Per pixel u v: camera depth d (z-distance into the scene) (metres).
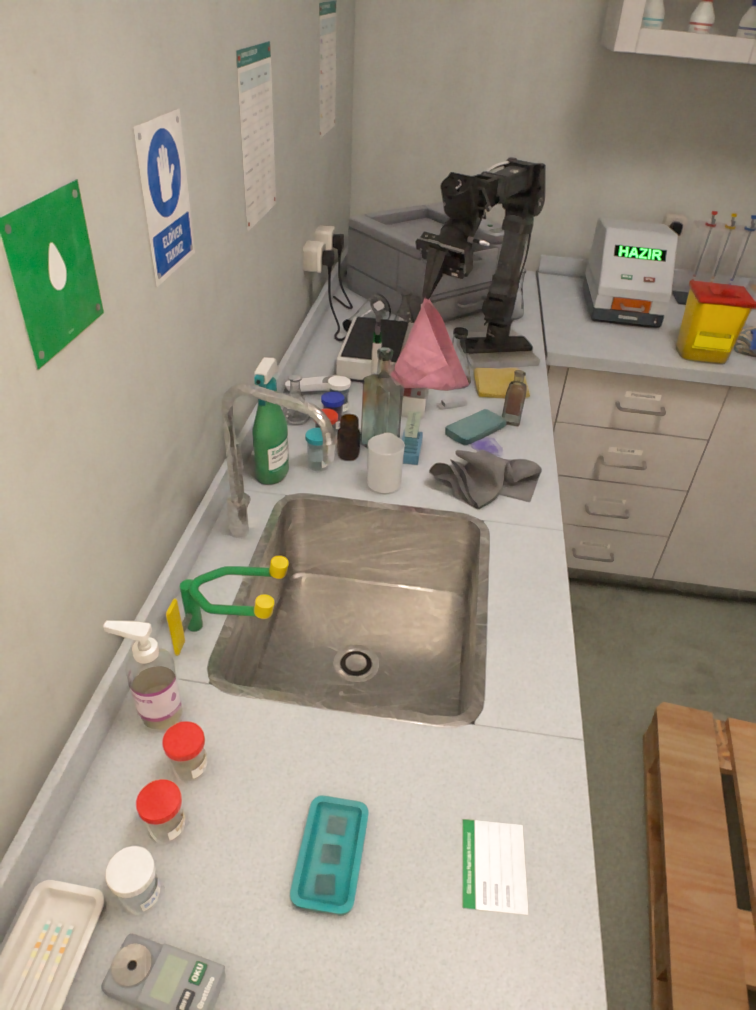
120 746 0.893
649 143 2.099
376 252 1.979
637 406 1.971
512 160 1.550
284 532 1.333
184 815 0.810
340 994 0.687
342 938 0.728
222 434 1.314
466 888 0.775
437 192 2.280
